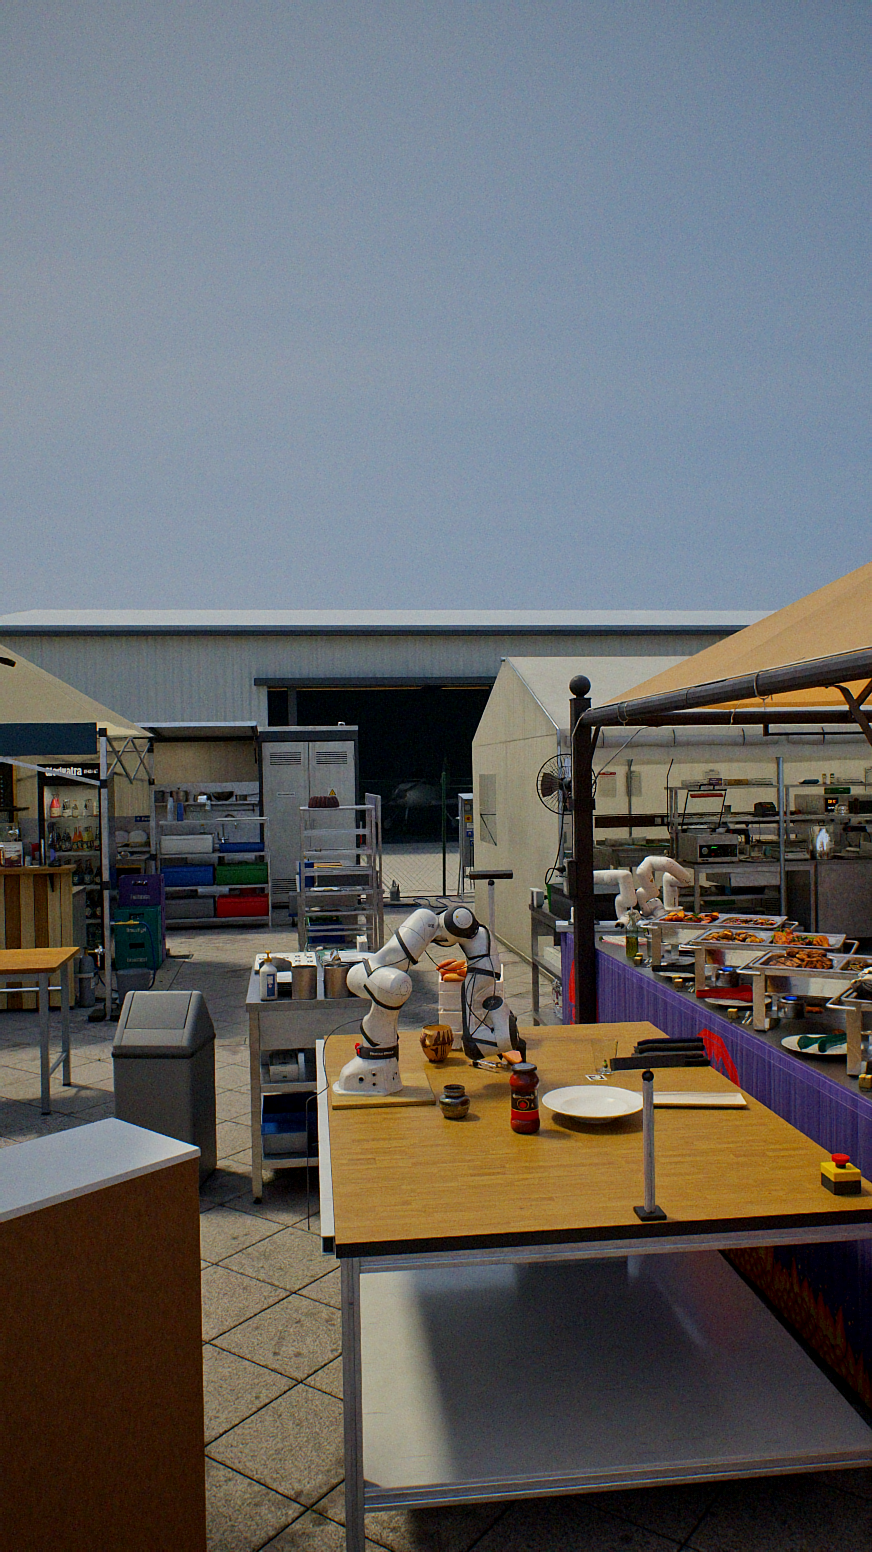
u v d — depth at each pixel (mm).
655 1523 2596
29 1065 6880
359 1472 2381
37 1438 1886
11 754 8059
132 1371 2028
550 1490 2428
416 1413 2662
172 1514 2093
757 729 9100
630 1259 3479
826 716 5779
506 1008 3555
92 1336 1966
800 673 3166
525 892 10158
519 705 10280
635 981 4964
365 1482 2406
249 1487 2754
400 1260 2395
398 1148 2952
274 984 4604
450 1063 3807
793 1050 3512
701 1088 3455
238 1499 2709
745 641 4777
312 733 14695
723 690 3724
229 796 15090
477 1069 3724
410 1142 2998
